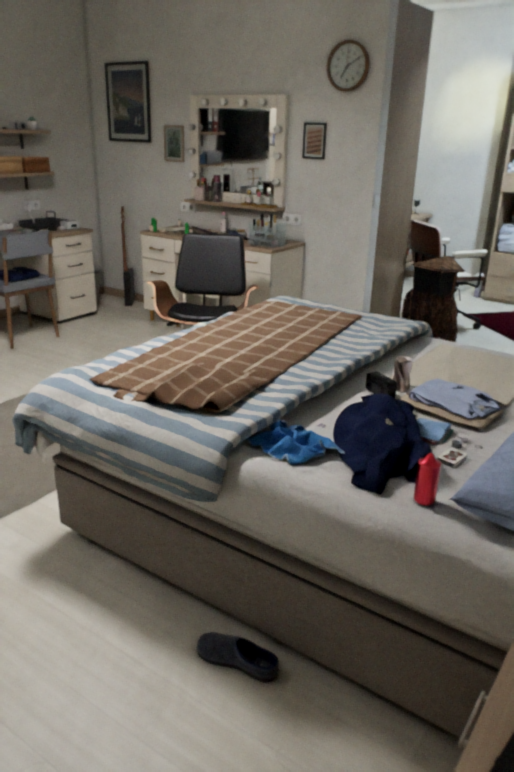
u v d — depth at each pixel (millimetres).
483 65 6244
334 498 1737
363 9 4055
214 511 2006
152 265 5184
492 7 6052
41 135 5335
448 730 1710
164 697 1867
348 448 1996
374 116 4219
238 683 1920
